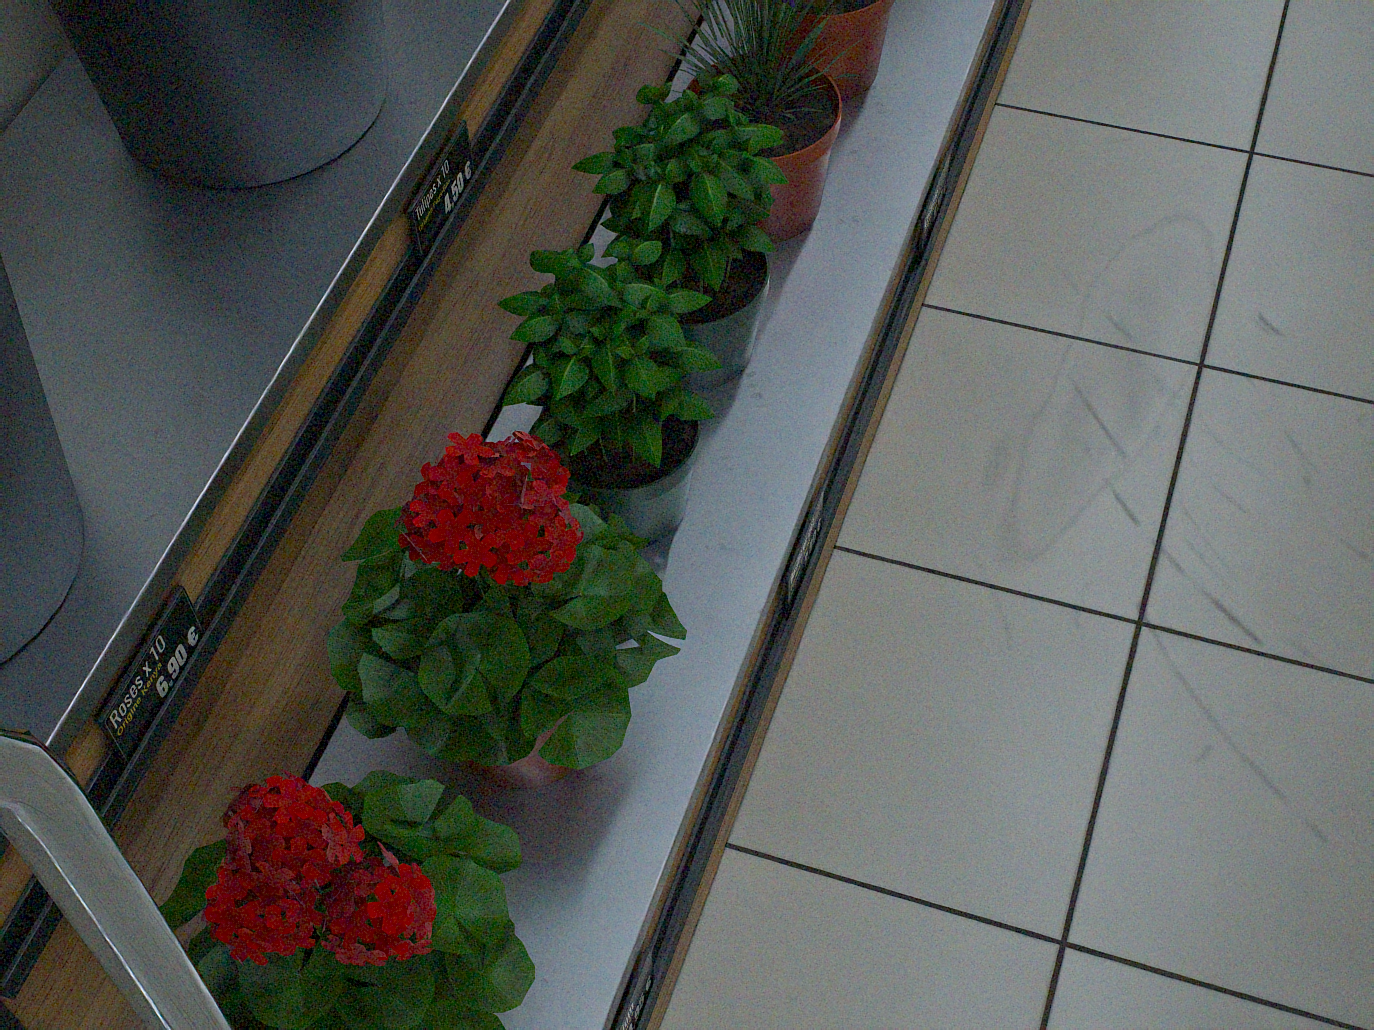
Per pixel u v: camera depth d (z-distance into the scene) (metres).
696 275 1.397
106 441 1.030
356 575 1.143
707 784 1.284
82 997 1.020
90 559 0.982
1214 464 1.643
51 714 0.925
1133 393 1.695
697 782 1.227
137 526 0.994
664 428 1.310
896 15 1.688
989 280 1.787
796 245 1.519
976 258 1.805
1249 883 1.403
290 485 1.106
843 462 1.483
